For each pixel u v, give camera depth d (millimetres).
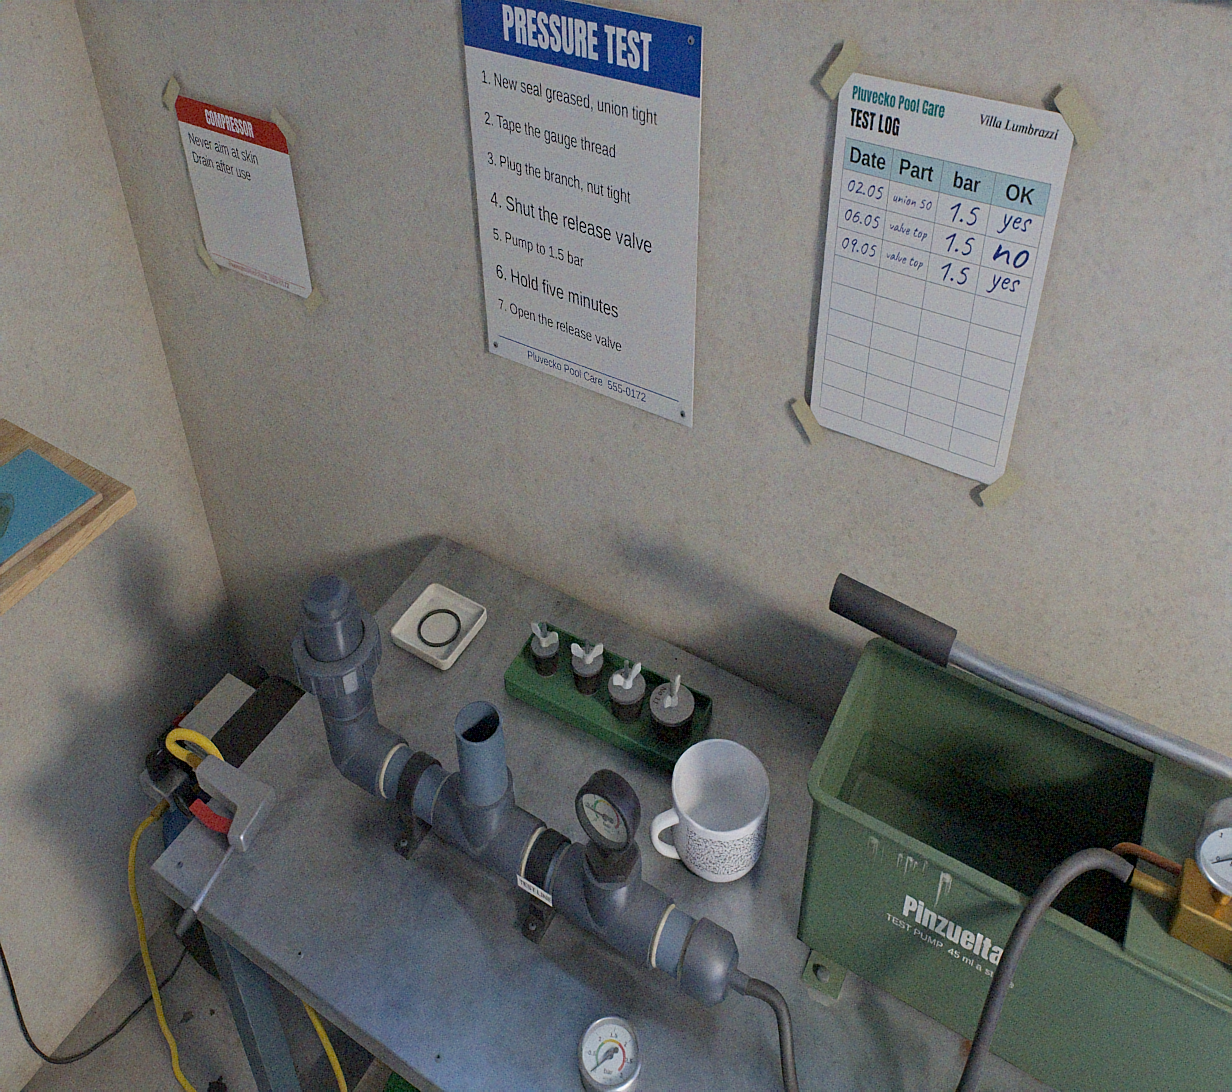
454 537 1564
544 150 1157
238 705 1787
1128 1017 890
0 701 1648
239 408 1721
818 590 1234
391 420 1522
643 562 1371
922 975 1007
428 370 1431
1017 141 890
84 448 1675
